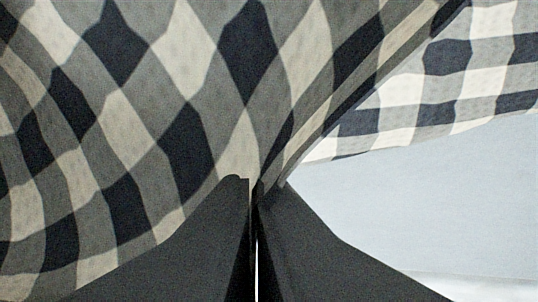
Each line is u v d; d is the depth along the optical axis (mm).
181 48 166
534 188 321
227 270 118
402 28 140
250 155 161
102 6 170
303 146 140
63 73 179
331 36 154
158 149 170
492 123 299
